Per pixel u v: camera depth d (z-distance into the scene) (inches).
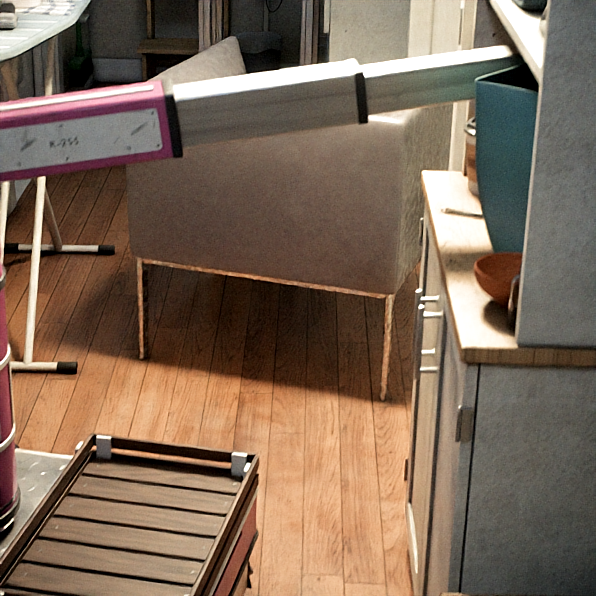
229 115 81.73
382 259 124.48
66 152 80.82
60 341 142.01
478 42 91.63
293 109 82.14
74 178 192.35
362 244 124.44
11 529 91.23
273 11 234.32
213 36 196.73
